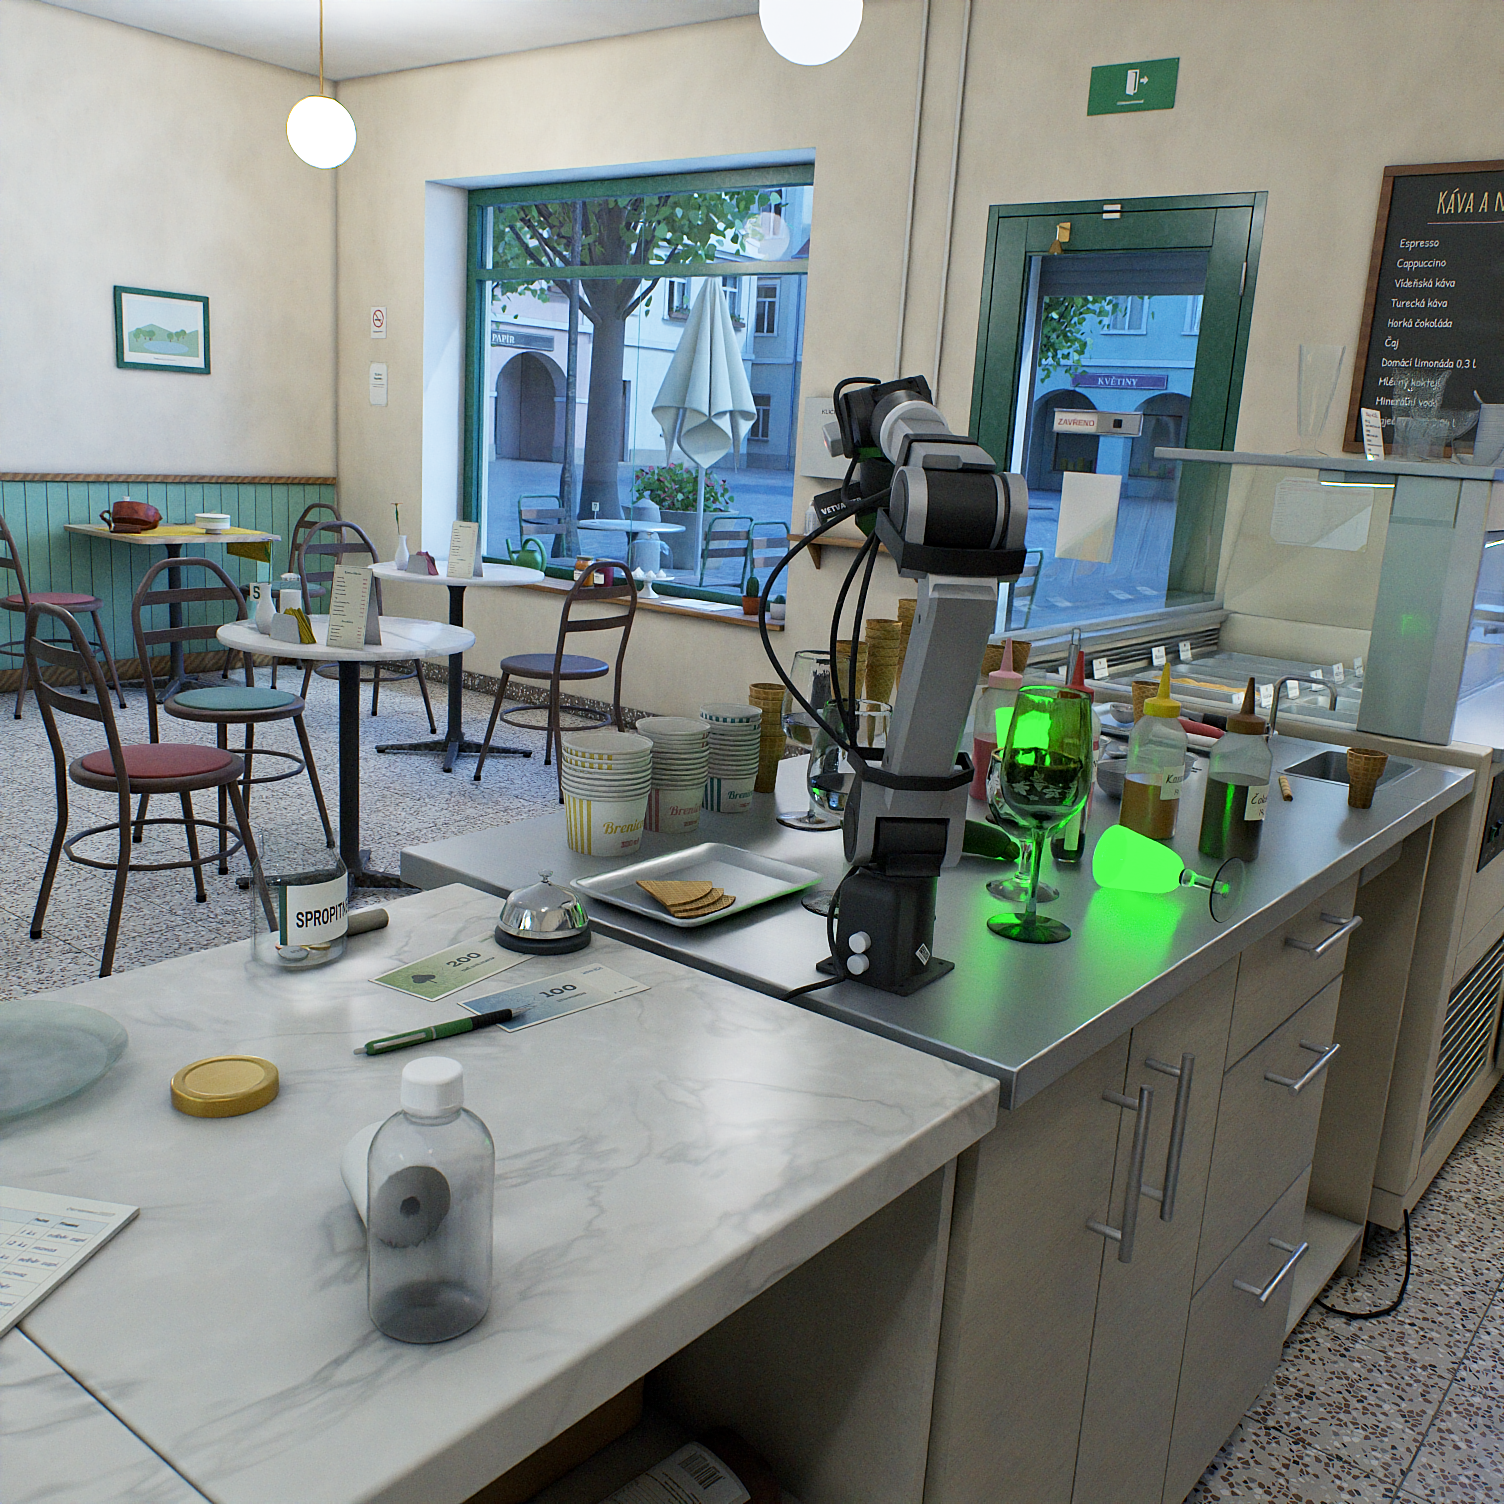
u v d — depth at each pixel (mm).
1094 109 4673
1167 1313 1535
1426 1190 2724
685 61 5685
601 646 6420
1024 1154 1146
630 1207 828
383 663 6160
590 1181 853
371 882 4010
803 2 3335
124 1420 634
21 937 3531
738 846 1555
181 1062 972
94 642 6210
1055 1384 1301
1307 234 4320
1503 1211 2664
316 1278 742
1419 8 4051
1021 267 4914
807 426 5471
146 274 6470
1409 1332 2272
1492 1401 2116
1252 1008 1575
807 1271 1145
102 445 6456
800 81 5364
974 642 1059
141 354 6510
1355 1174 2388
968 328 5069
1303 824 1803
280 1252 763
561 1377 686
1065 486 4941
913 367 5229
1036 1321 1235
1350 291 4266
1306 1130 1874
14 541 6216
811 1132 930
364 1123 905
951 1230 1102
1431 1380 2155
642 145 5880
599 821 1475
